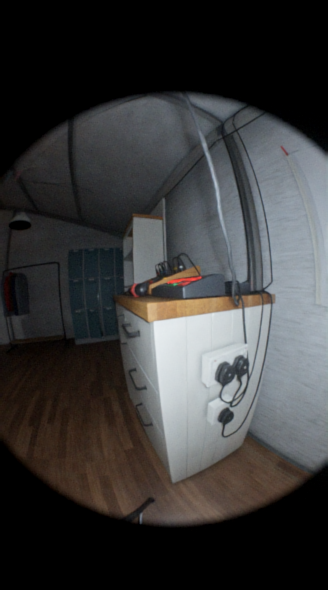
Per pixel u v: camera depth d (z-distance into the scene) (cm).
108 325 280.2
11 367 133.6
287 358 57.9
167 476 49.6
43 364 164.7
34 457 36.1
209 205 92.9
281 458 45.7
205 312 37.1
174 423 38.6
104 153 95.9
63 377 143.0
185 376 38.1
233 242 81.5
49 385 121.7
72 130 51.1
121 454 62.9
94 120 48.4
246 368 37.6
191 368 38.6
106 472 47.3
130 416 99.1
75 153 88.0
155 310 31.4
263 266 66.3
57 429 69.6
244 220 61.9
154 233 134.2
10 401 74.6
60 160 92.2
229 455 60.1
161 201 136.1
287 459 42.8
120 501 29.5
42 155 71.2
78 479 36.2
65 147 73.7
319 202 32.4
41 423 68.8
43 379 129.7
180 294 35.6
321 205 32.2
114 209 215.9
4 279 168.9
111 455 60.7
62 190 156.7
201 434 45.1
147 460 60.5
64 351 219.6
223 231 17.2
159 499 34.1
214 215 90.6
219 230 89.5
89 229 284.8
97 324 258.9
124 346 89.3
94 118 45.8
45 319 262.4
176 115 51.5
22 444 40.1
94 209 220.7
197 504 30.1
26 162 69.4
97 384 139.6
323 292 40.7
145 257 133.4
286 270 55.7
